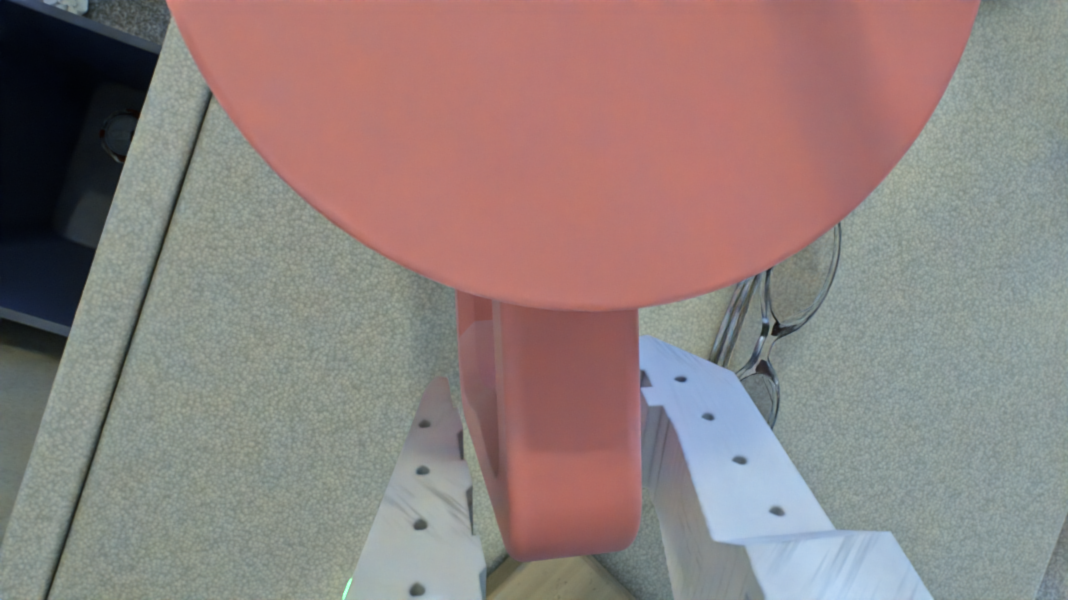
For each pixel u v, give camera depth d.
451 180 0.073
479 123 0.073
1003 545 0.348
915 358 0.332
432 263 0.074
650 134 0.076
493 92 0.073
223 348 0.288
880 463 0.334
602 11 0.074
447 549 0.097
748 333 0.319
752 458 0.111
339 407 0.297
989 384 0.339
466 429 0.305
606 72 0.075
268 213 0.286
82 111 1.102
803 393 0.326
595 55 0.074
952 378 0.336
